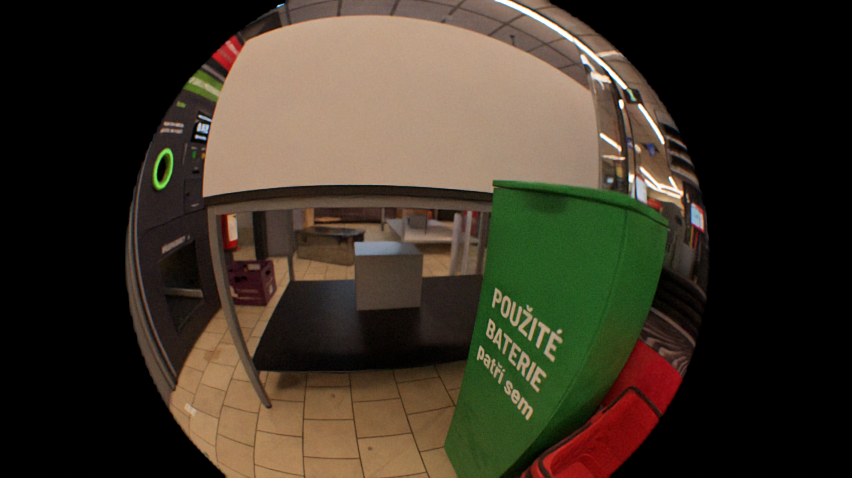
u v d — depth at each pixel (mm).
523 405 345
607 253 216
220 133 431
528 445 302
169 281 1043
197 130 804
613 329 237
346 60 472
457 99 587
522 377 361
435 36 495
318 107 504
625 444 177
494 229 460
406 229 3730
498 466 369
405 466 613
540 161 713
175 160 655
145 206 421
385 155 594
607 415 247
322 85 484
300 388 932
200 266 1151
